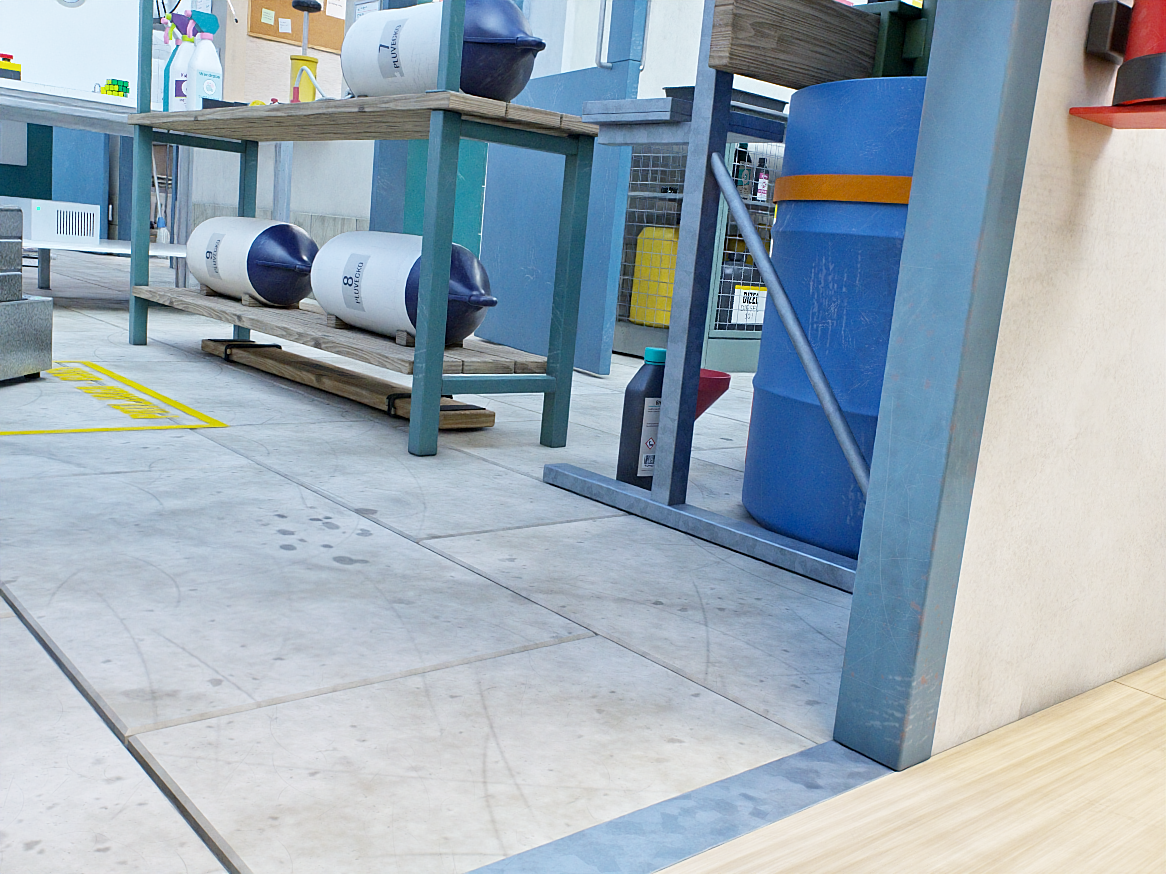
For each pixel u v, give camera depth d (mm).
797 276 1591
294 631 1102
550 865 731
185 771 809
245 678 980
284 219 4098
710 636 1202
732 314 3975
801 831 807
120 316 3860
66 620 1073
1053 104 878
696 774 880
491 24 1986
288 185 4077
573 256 2133
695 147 1590
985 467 919
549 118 1997
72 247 3650
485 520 1597
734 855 766
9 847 696
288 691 962
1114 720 1073
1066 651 1093
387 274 2191
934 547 883
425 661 1057
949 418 866
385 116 2120
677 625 1227
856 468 1412
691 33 4363
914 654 899
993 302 869
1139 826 864
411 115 2052
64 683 936
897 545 907
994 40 825
